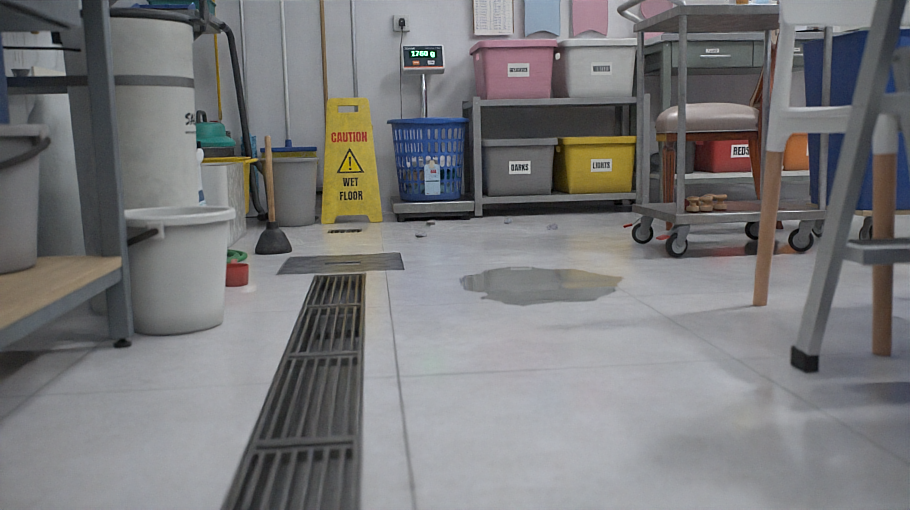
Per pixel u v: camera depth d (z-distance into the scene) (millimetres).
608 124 4736
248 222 4256
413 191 4162
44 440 1190
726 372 1444
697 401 1294
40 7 1301
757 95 3676
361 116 4161
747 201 3129
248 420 1255
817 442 1115
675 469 1037
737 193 4860
